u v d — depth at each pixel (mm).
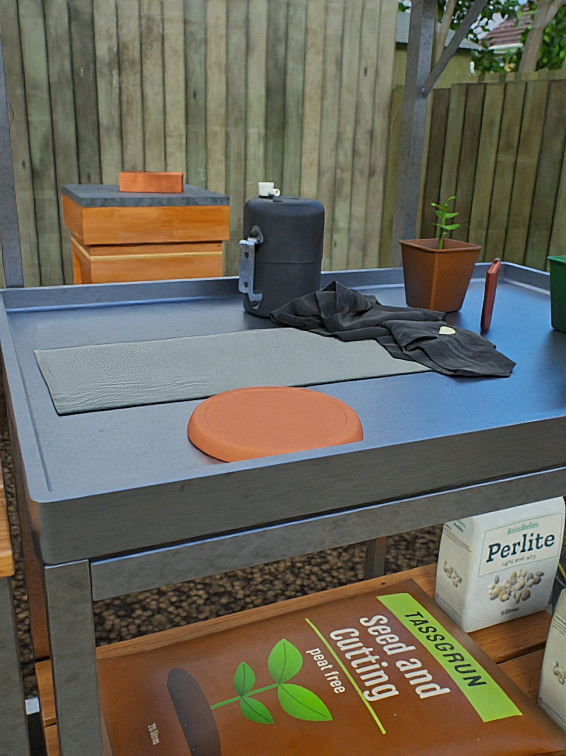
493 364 778
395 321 841
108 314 945
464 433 537
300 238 911
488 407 667
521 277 1215
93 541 440
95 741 495
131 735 907
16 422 526
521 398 693
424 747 894
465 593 1161
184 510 459
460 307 1018
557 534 1194
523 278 1211
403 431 607
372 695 951
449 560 1193
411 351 799
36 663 1095
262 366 750
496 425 549
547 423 570
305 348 816
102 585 457
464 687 984
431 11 1067
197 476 455
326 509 508
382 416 638
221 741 879
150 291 1007
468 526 1138
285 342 834
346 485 507
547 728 958
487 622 1198
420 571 1356
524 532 1163
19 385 599
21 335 840
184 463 537
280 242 908
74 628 459
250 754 862
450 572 1195
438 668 1010
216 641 1053
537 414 574
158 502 449
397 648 1042
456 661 1033
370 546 1394
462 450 542
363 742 886
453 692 972
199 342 822
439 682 985
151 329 883
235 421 583
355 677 979
